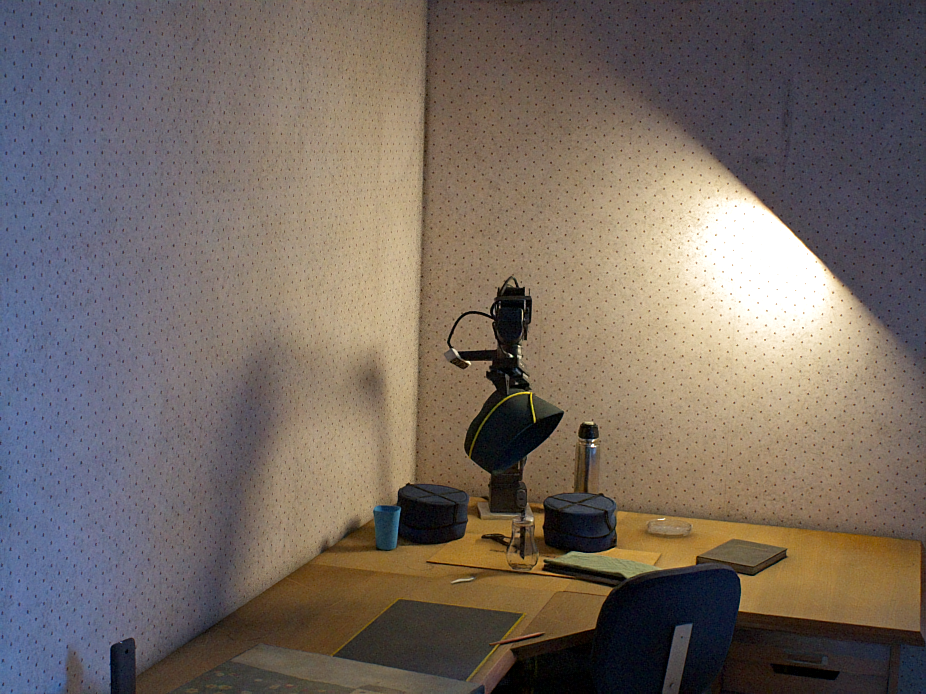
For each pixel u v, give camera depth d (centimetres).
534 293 426.7
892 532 407.0
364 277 393.0
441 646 307.1
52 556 256.8
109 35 263.3
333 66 363.0
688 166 410.5
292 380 351.7
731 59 404.0
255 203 325.6
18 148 239.1
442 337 435.9
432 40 426.3
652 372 420.0
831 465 409.4
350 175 378.5
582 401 426.6
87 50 256.7
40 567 253.4
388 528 376.5
